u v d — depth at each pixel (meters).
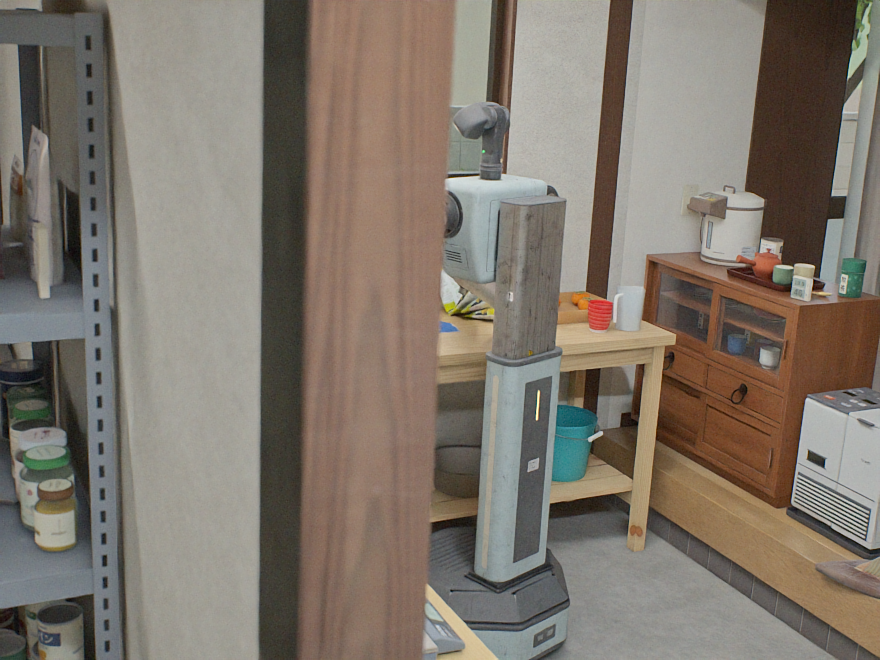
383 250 0.937
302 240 0.918
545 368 3.173
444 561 3.404
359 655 1.031
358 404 0.964
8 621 2.248
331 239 0.914
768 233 4.669
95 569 1.801
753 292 3.859
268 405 1.038
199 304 1.248
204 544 1.308
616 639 3.515
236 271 1.103
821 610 3.477
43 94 2.329
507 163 4.072
